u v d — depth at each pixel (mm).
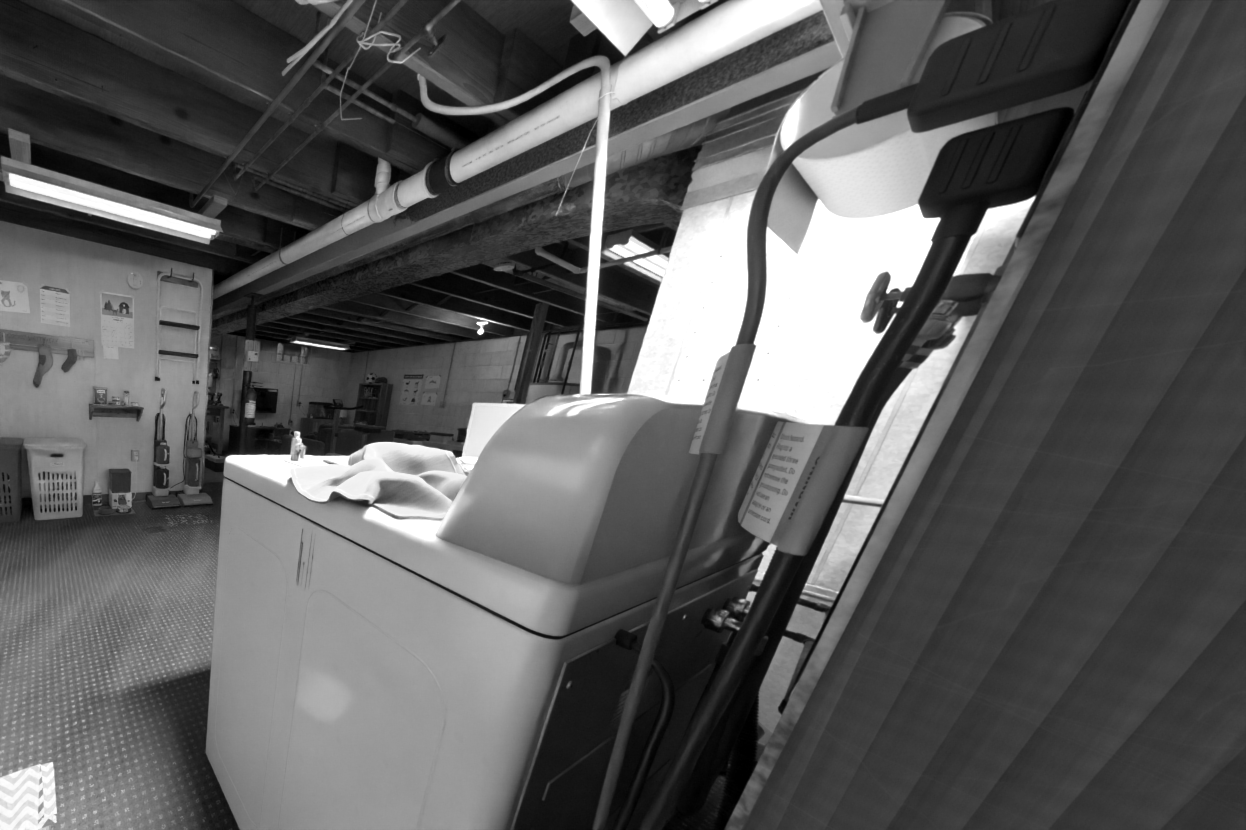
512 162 1606
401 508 517
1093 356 102
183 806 987
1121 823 102
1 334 2914
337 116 1616
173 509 3511
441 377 6510
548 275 3099
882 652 130
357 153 2090
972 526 117
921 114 163
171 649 1589
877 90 451
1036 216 113
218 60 1374
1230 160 90
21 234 2835
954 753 121
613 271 3465
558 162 1429
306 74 1519
